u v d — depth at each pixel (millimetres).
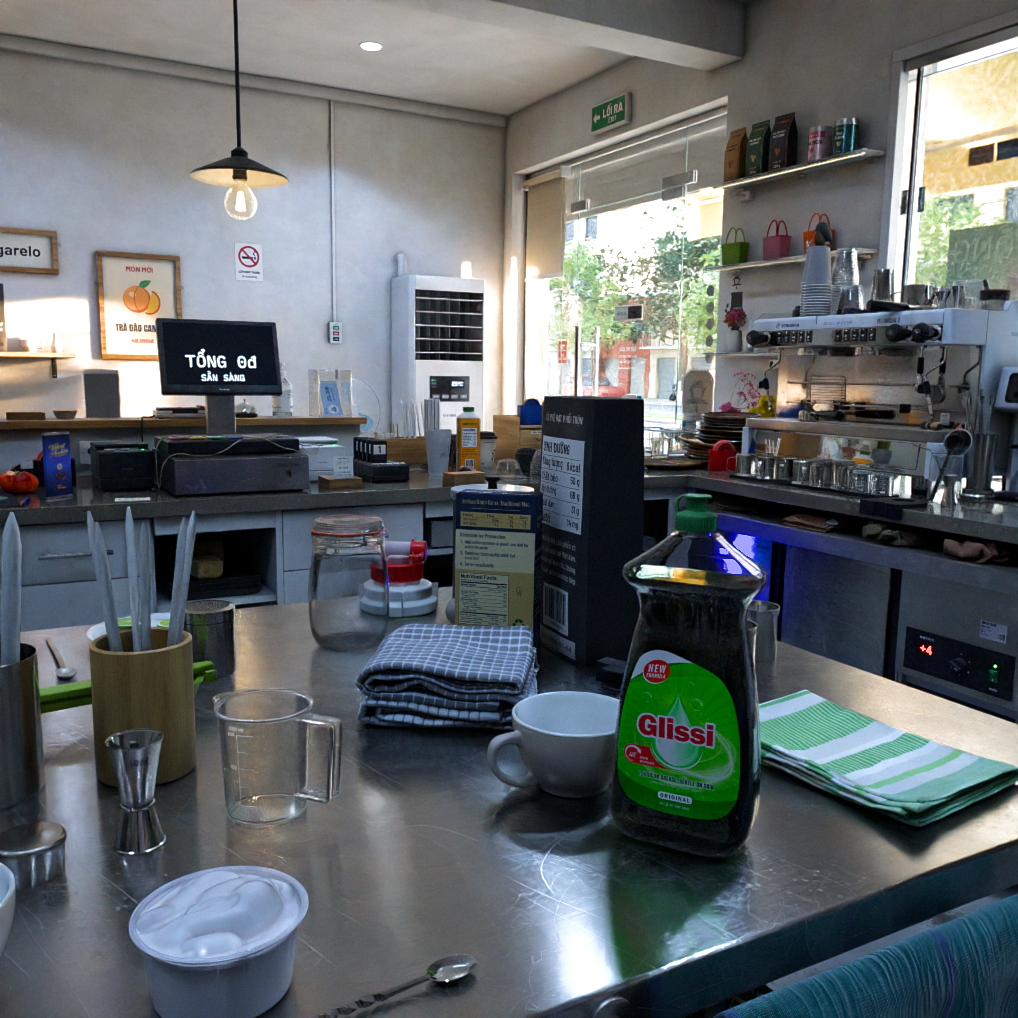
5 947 534
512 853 714
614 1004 556
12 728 770
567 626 1184
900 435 2755
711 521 697
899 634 2483
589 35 3785
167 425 3000
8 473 2503
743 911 641
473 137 5764
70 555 2299
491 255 5932
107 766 814
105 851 708
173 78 4917
